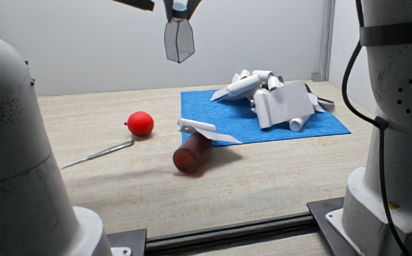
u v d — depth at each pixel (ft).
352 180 1.487
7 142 0.808
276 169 2.177
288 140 2.558
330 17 3.665
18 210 0.882
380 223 1.258
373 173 1.350
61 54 3.114
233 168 2.167
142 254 1.370
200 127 2.393
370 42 0.819
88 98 3.222
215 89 3.584
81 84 3.295
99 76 3.312
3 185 0.836
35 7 2.875
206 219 1.714
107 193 1.872
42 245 0.963
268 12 3.518
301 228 1.661
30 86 0.856
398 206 1.322
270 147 2.445
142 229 1.503
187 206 1.801
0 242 0.899
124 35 3.206
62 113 2.871
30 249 0.943
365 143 2.564
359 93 3.313
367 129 2.799
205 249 1.528
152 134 2.563
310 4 3.609
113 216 1.700
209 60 3.574
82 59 3.191
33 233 0.932
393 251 1.271
